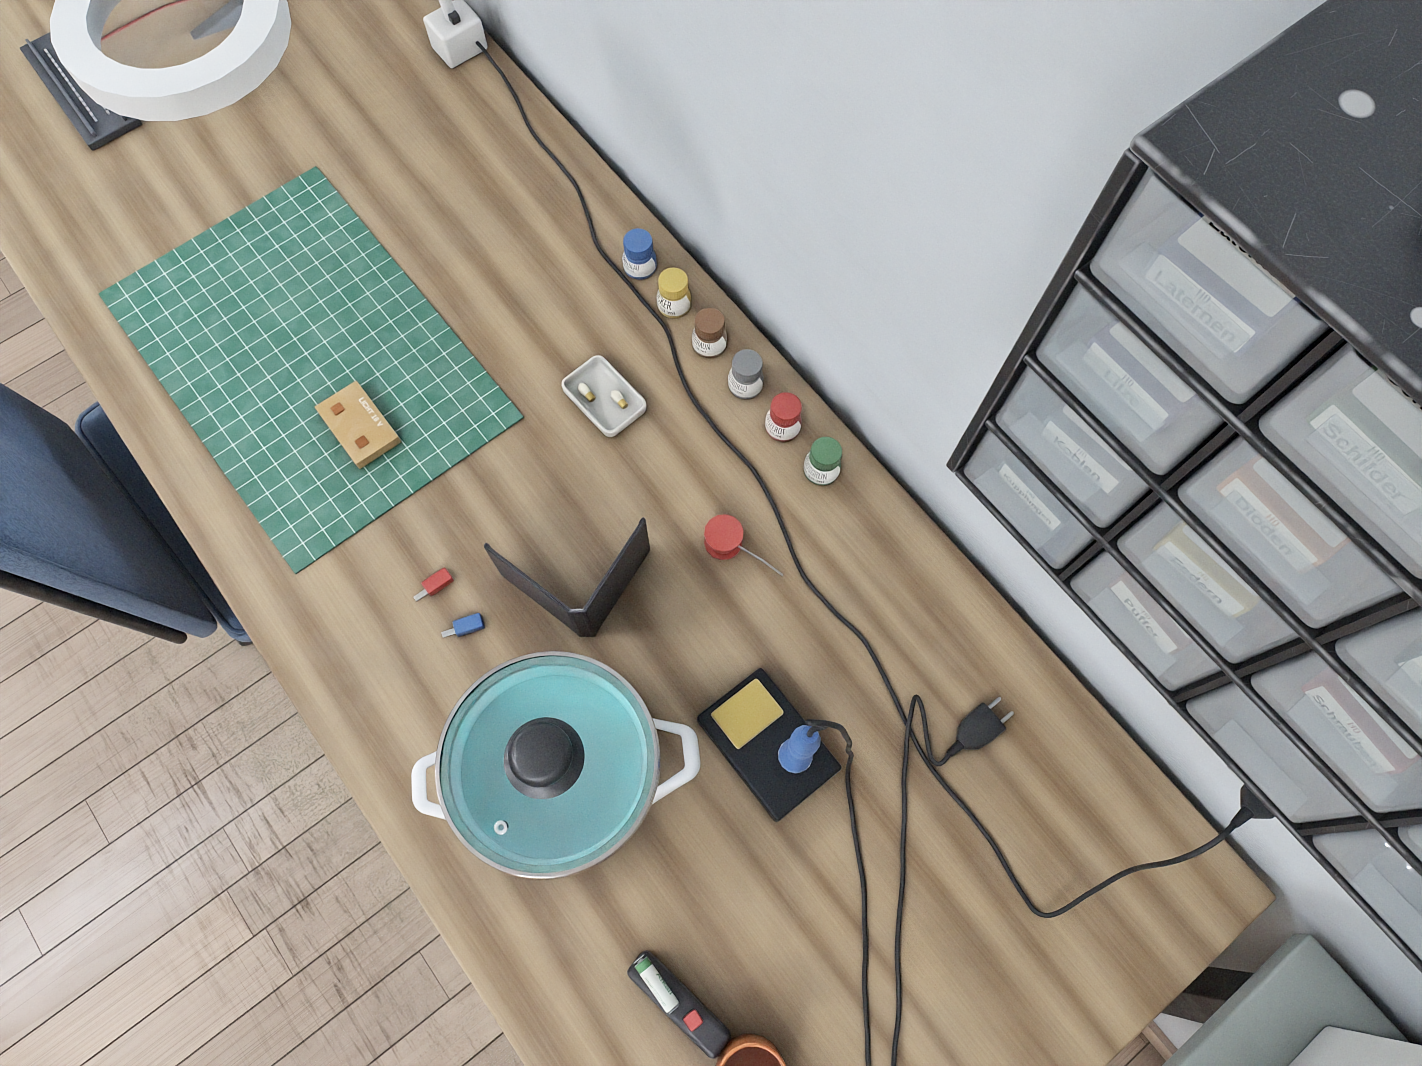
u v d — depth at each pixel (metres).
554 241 1.205
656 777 0.865
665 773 0.991
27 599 1.853
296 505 1.082
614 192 1.230
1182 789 1.014
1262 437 0.408
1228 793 0.942
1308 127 0.368
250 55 0.773
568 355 1.152
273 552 1.067
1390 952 0.875
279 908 1.674
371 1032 1.612
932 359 0.908
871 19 0.698
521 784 0.841
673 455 1.110
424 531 1.076
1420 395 0.333
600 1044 0.908
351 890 1.685
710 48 0.900
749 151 0.955
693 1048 0.908
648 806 0.857
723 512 1.087
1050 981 0.930
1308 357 0.364
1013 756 1.000
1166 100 0.541
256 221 1.207
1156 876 0.962
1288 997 0.927
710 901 0.951
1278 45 0.381
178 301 1.168
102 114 1.249
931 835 0.973
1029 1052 0.909
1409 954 0.545
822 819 0.978
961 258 0.780
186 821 1.721
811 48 0.775
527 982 0.925
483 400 1.127
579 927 0.942
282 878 1.690
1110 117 0.579
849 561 1.069
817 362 1.119
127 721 1.778
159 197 1.222
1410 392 0.336
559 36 1.162
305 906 1.676
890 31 0.689
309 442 1.108
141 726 1.775
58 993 1.627
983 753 1.001
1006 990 0.927
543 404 1.130
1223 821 0.983
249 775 1.748
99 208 1.215
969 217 0.741
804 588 1.058
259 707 1.789
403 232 1.207
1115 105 0.571
